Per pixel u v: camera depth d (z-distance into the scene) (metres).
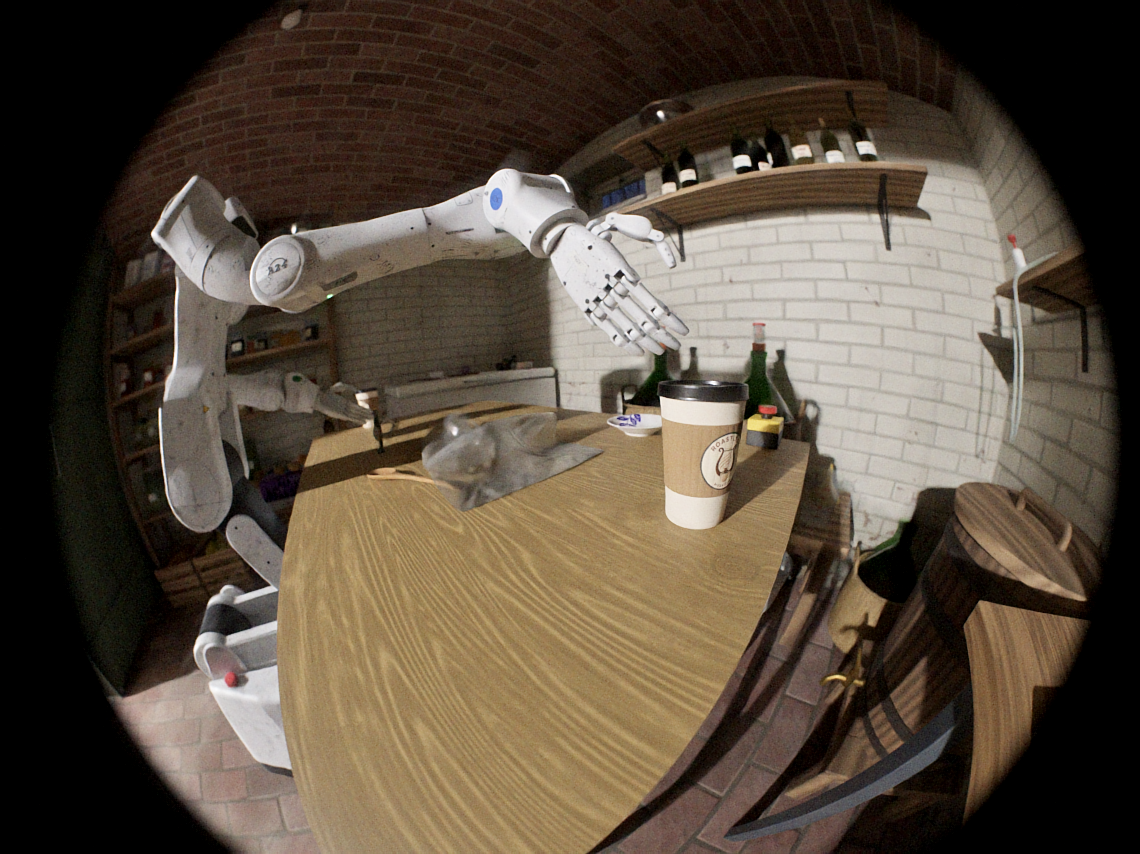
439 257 0.317
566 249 0.284
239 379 0.427
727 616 0.177
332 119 0.488
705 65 0.515
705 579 0.218
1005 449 0.292
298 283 0.206
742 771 0.372
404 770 0.071
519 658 0.157
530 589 0.222
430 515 0.340
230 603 0.329
